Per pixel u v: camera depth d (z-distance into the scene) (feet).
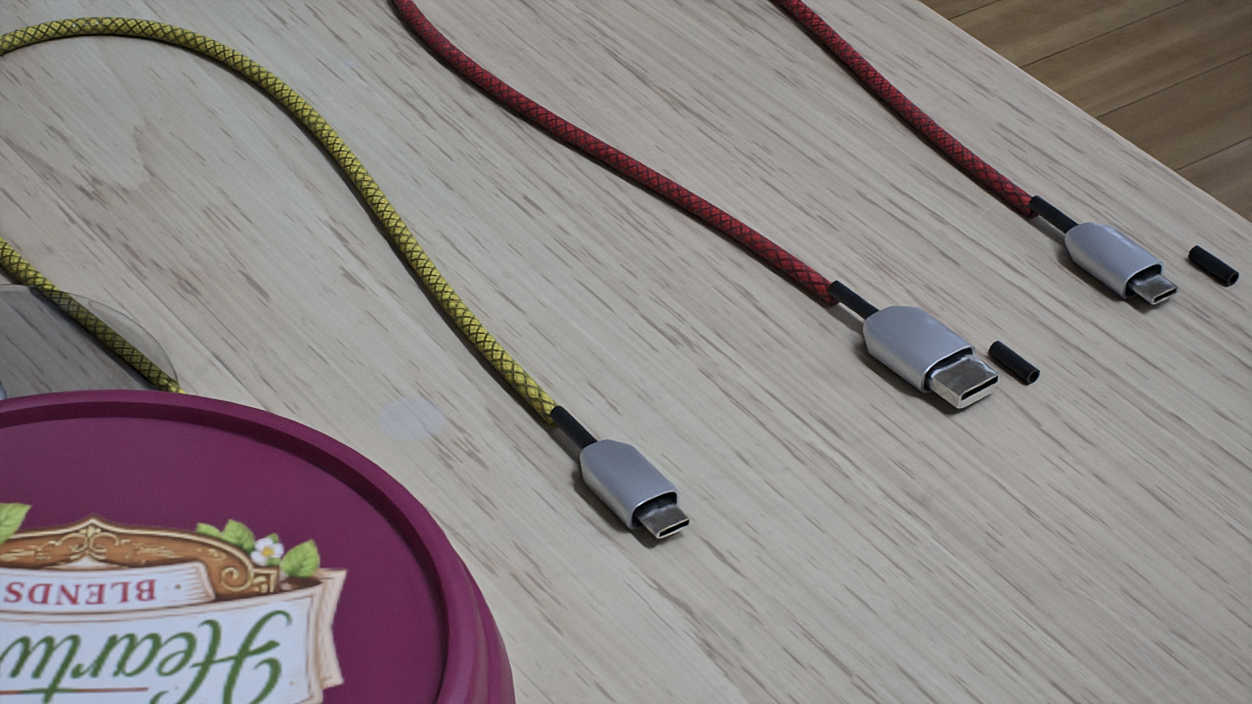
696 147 2.199
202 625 1.247
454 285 2.053
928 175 2.177
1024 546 1.850
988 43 7.282
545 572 1.819
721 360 1.993
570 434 1.906
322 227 2.105
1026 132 2.227
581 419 1.939
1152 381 1.987
